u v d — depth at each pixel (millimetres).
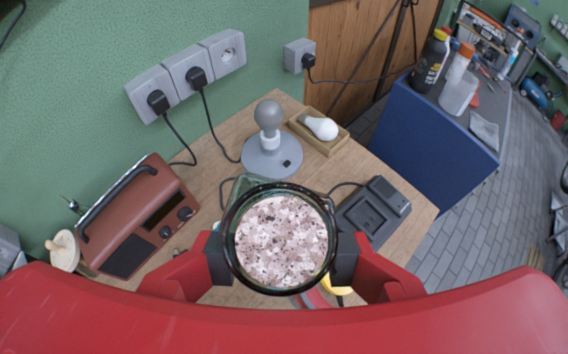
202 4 373
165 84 399
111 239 347
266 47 587
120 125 422
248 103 697
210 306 51
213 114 622
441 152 773
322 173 576
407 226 507
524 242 1292
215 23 429
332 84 1246
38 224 343
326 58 1035
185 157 602
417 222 510
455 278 1237
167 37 375
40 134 271
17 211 278
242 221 67
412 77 730
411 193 548
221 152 608
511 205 1472
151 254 456
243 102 678
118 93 373
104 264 344
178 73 405
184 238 495
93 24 243
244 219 67
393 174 575
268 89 718
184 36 401
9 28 101
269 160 561
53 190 352
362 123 1862
